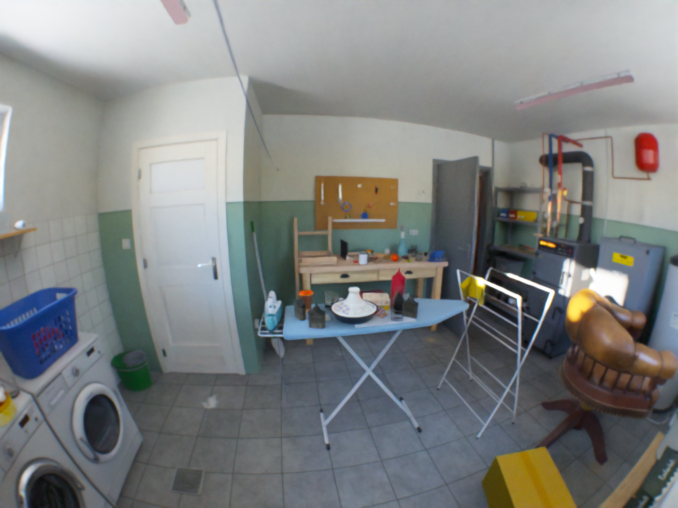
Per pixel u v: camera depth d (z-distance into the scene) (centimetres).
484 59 133.1
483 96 194.6
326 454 137.0
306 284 259.0
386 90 206.4
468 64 144.1
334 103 241.5
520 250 322.4
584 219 211.7
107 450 74.6
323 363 239.8
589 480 81.8
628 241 148.4
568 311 125.3
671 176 120.8
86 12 40.6
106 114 138.9
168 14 73.4
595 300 121.8
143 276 175.5
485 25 96.7
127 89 134.2
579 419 117.3
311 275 259.4
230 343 205.2
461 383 205.2
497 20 89.6
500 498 82.8
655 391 71.9
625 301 140.4
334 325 130.6
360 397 193.5
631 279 135.8
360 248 322.1
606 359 87.9
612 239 153.2
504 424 151.1
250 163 212.1
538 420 147.0
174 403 159.9
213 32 101.4
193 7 75.2
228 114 169.2
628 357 77.8
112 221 160.7
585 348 101.7
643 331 148.4
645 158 132.5
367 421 167.3
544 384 186.1
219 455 123.8
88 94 112.3
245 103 170.4
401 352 260.7
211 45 114.2
